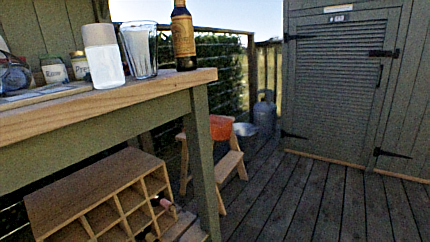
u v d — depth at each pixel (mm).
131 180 584
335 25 1128
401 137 1095
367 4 989
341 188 1171
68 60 662
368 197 1065
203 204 669
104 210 593
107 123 344
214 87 2378
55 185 571
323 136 1425
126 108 373
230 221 1029
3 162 225
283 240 899
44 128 230
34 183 1102
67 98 267
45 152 265
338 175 1298
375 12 979
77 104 260
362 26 1046
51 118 235
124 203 623
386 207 975
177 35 451
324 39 1205
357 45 1092
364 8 1004
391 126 1112
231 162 1179
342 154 1367
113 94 304
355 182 1206
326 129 1387
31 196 520
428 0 826
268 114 1837
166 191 744
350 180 1231
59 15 610
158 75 456
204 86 544
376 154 1215
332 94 1282
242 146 1514
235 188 1292
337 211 1003
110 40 307
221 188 1304
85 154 317
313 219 977
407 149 1092
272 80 5601
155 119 438
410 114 1030
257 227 973
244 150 1534
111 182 578
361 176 1254
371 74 1097
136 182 642
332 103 1304
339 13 1089
